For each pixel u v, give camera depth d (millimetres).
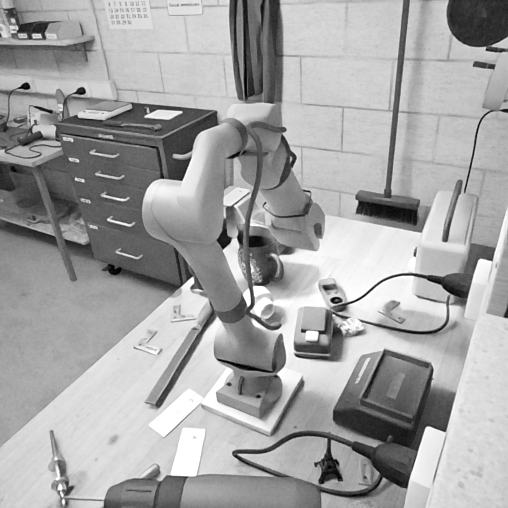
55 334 2427
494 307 430
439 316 997
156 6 2240
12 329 2487
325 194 2277
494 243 1970
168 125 2153
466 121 1792
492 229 1945
